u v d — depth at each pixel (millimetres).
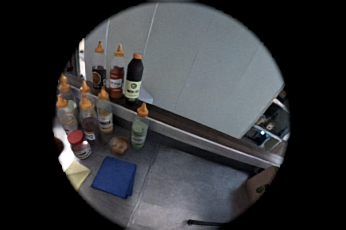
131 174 404
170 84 1331
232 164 602
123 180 373
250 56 922
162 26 937
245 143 598
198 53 1047
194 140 512
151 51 1123
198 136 508
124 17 908
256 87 1097
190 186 404
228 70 1078
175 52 1088
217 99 1317
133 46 1113
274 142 1562
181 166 471
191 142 524
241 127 1480
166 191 362
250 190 453
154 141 598
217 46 958
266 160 531
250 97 1190
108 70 1354
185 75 1226
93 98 484
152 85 1385
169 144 589
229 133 1593
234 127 1508
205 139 507
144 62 1217
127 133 575
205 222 265
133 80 429
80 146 367
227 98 1277
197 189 401
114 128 568
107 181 345
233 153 518
